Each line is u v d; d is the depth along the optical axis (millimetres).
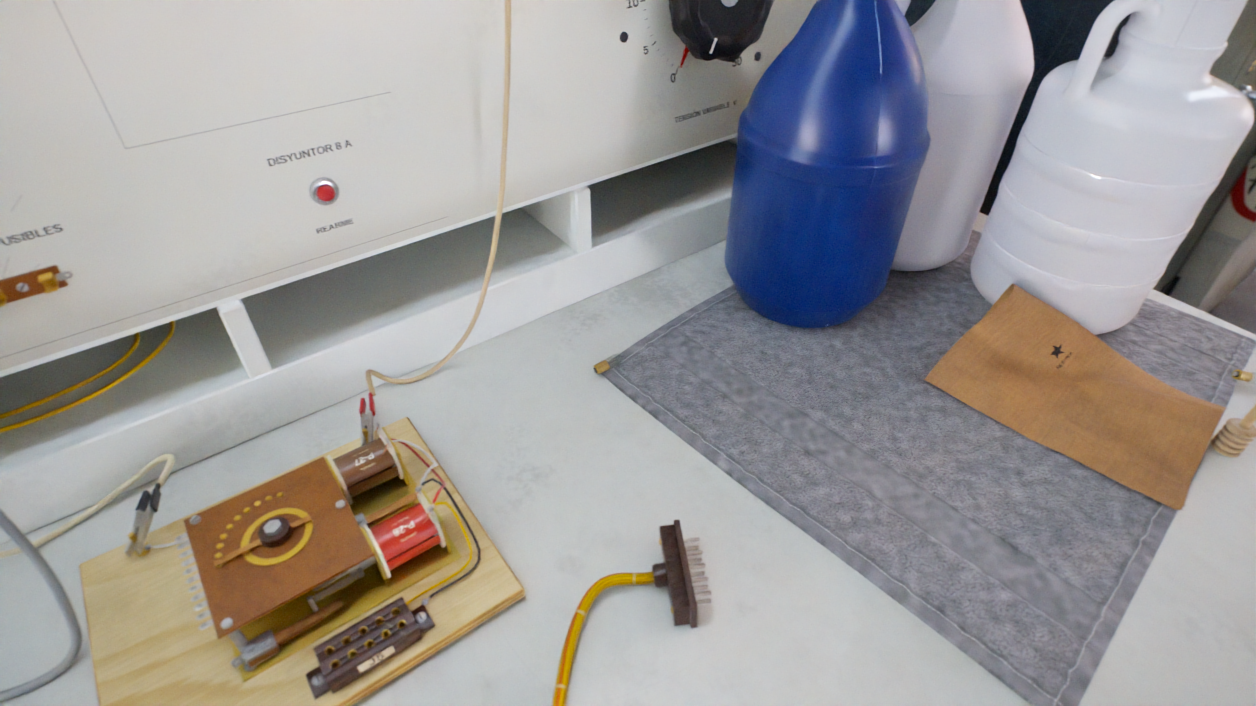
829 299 594
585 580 442
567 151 594
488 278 568
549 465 514
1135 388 560
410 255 645
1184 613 430
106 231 420
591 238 651
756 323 644
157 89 407
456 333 602
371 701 383
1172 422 528
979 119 598
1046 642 410
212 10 407
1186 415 528
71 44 376
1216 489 505
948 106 592
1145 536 468
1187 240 1613
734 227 616
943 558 453
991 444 531
